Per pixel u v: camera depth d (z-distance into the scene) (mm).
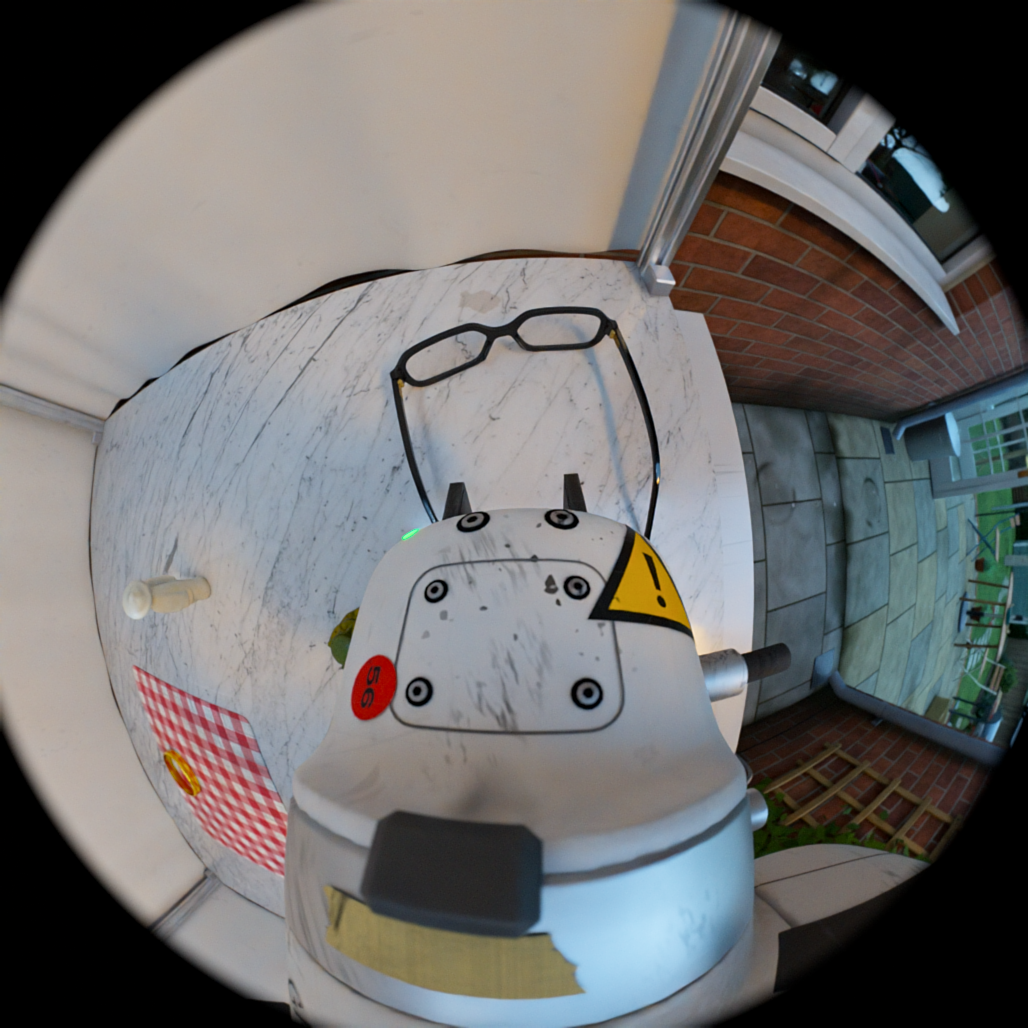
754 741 846
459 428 191
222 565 189
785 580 1015
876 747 415
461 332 159
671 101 58
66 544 153
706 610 178
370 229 159
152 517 196
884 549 993
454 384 193
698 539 182
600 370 192
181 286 123
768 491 1047
